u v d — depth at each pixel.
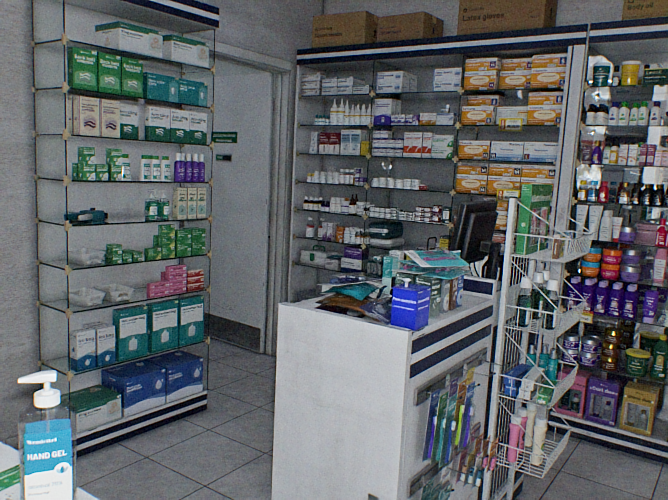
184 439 3.109
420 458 1.785
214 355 4.475
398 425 1.647
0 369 2.803
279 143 4.308
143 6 2.793
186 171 3.185
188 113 3.124
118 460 2.860
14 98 2.703
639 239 3.239
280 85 4.246
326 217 4.577
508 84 3.449
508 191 3.430
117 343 2.975
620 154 3.101
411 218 3.843
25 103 2.746
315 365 1.796
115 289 3.107
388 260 2.114
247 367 4.249
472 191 3.579
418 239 4.143
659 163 3.003
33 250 2.862
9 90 2.681
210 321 4.899
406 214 3.877
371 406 1.693
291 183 4.370
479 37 3.433
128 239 3.236
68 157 2.911
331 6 4.403
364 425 1.713
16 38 2.678
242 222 4.561
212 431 3.217
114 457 2.887
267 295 4.908
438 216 3.734
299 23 4.241
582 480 2.891
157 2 2.852
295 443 1.871
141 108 3.197
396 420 1.649
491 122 3.478
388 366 1.649
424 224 4.106
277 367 1.885
